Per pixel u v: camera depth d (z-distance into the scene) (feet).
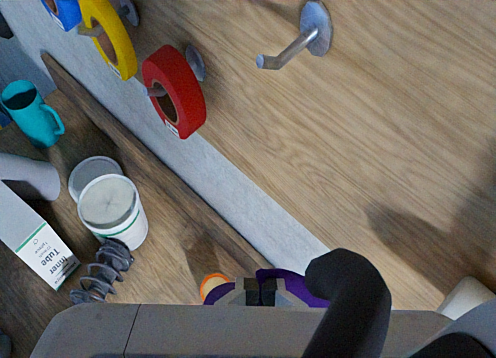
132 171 2.761
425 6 0.726
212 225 2.419
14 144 2.838
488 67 0.714
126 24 1.595
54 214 2.650
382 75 0.883
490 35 0.680
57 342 0.470
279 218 1.845
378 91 0.917
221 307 0.558
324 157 1.219
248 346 0.487
